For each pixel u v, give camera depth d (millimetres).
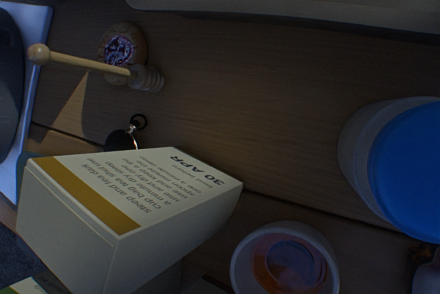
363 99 164
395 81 155
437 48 143
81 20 274
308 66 178
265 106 192
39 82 311
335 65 170
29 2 322
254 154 196
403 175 64
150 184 136
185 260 225
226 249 209
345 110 169
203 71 212
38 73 308
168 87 226
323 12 121
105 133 260
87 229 93
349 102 167
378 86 159
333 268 130
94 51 265
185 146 221
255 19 174
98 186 114
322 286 151
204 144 214
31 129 322
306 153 181
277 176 190
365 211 165
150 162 164
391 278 158
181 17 219
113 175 129
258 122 194
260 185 195
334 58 170
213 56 208
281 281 163
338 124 171
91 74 268
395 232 160
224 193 165
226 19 190
